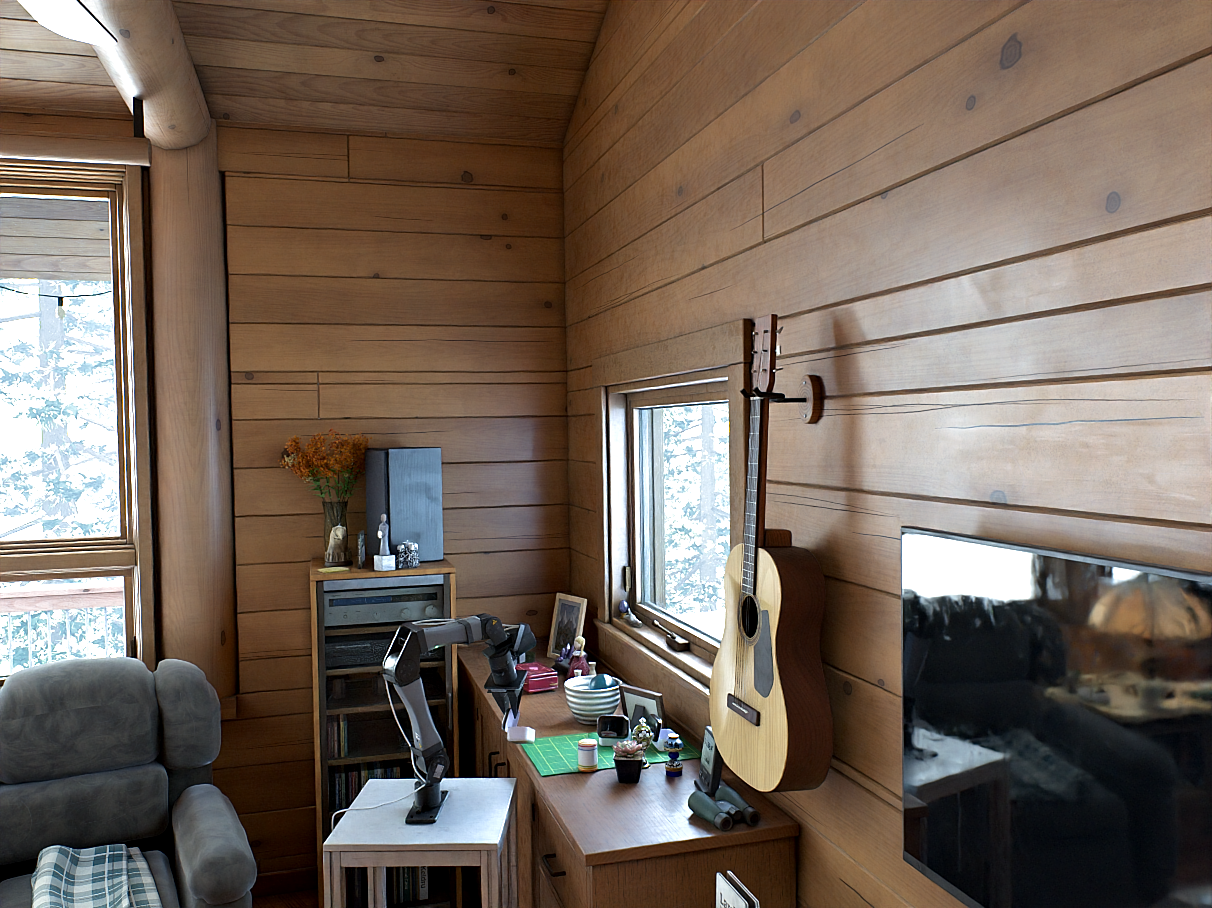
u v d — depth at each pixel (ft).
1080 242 4.392
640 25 10.096
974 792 4.745
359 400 12.668
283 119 12.232
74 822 9.876
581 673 11.075
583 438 12.661
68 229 13.754
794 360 7.024
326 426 12.561
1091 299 4.327
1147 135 4.016
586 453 12.537
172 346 11.849
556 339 13.378
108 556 11.900
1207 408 3.771
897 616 5.846
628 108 10.541
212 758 10.897
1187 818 3.573
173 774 11.269
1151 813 3.729
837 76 6.356
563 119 12.891
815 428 6.747
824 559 6.671
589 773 8.184
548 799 7.675
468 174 12.988
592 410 12.218
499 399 13.180
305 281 12.446
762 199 7.463
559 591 13.485
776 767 6.204
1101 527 4.298
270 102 11.929
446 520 13.019
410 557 11.449
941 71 5.308
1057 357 4.531
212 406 12.024
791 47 6.955
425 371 12.907
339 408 12.600
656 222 9.772
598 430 11.743
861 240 6.131
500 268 13.139
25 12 10.272
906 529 5.246
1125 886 3.859
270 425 12.370
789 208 7.037
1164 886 3.679
